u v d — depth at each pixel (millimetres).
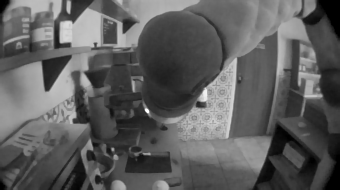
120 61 1071
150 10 2049
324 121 863
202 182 1736
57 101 735
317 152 667
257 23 131
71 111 881
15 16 256
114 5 1025
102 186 550
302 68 2075
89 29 1062
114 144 890
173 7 2033
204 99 2256
